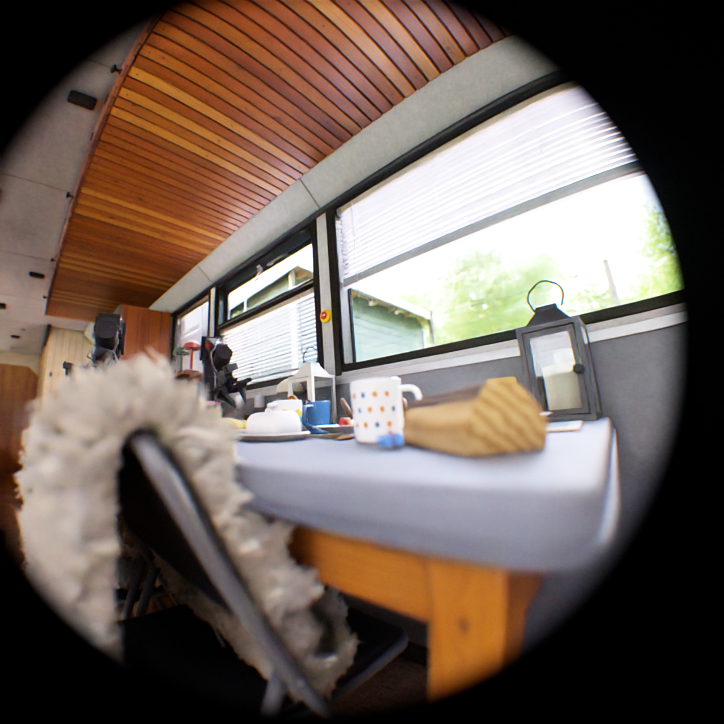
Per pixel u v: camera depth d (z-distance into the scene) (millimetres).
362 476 202
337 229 1404
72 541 197
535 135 850
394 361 1099
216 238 1832
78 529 210
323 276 1404
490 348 877
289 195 1491
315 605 468
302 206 1503
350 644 380
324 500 210
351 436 583
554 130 823
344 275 1374
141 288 2414
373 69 922
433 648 201
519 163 893
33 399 5134
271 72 923
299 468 248
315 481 221
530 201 849
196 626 478
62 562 192
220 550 252
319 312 1389
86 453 216
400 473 201
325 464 264
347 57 885
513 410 254
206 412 282
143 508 343
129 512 449
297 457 330
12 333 4031
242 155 1255
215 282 2135
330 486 210
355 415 498
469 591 193
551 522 123
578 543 119
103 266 2036
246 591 260
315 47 848
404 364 1066
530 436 249
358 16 755
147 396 257
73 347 4022
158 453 243
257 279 1828
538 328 668
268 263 1734
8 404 4833
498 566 127
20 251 2164
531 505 129
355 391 500
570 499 125
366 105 1055
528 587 214
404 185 1198
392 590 243
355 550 274
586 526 120
